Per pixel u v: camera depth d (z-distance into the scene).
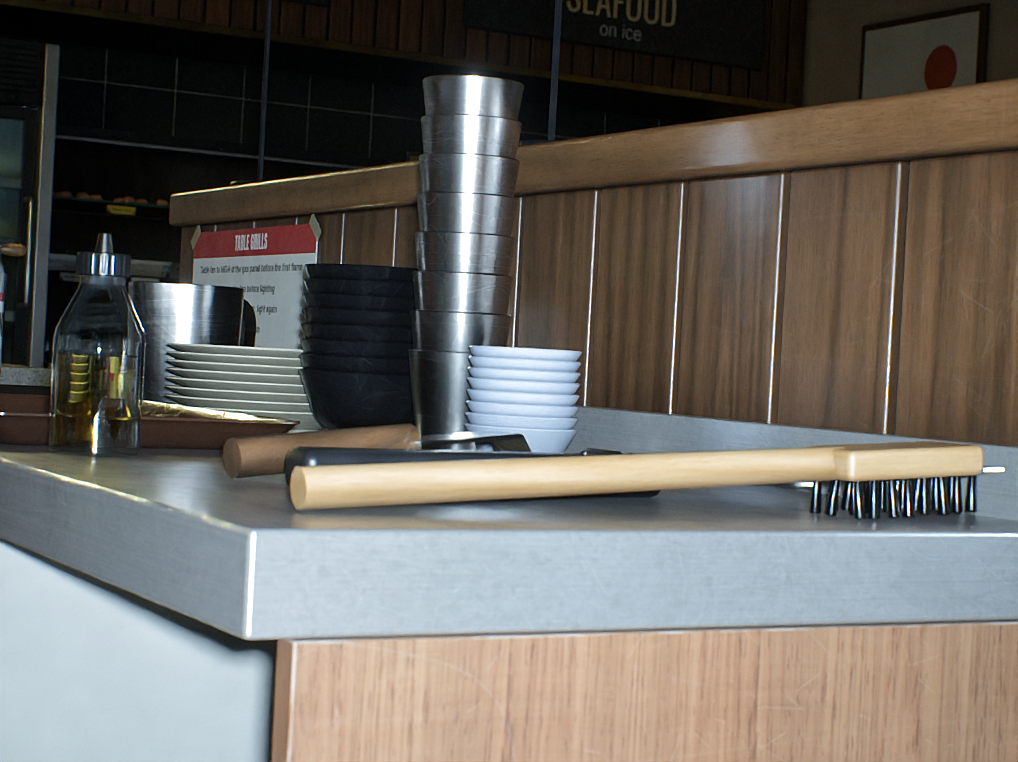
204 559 0.824
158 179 7.900
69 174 7.720
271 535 0.786
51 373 3.828
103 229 7.795
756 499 1.122
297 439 1.064
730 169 1.351
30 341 6.966
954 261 1.165
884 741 0.941
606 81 8.266
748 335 1.343
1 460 1.118
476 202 1.420
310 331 1.524
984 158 1.147
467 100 1.420
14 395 1.602
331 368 1.508
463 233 1.418
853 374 1.243
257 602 0.784
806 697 0.917
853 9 8.506
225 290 1.829
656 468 0.949
